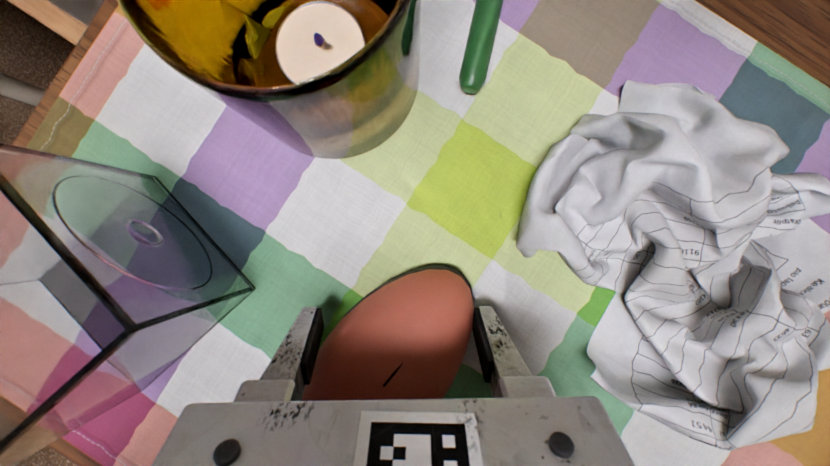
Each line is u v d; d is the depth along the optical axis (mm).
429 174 175
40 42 919
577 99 174
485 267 175
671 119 135
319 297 175
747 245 150
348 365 139
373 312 147
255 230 175
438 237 175
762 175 122
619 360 168
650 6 173
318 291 175
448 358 143
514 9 174
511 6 174
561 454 87
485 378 138
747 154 128
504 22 174
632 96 164
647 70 174
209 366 176
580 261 152
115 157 175
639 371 165
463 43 174
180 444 88
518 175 174
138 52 175
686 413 141
